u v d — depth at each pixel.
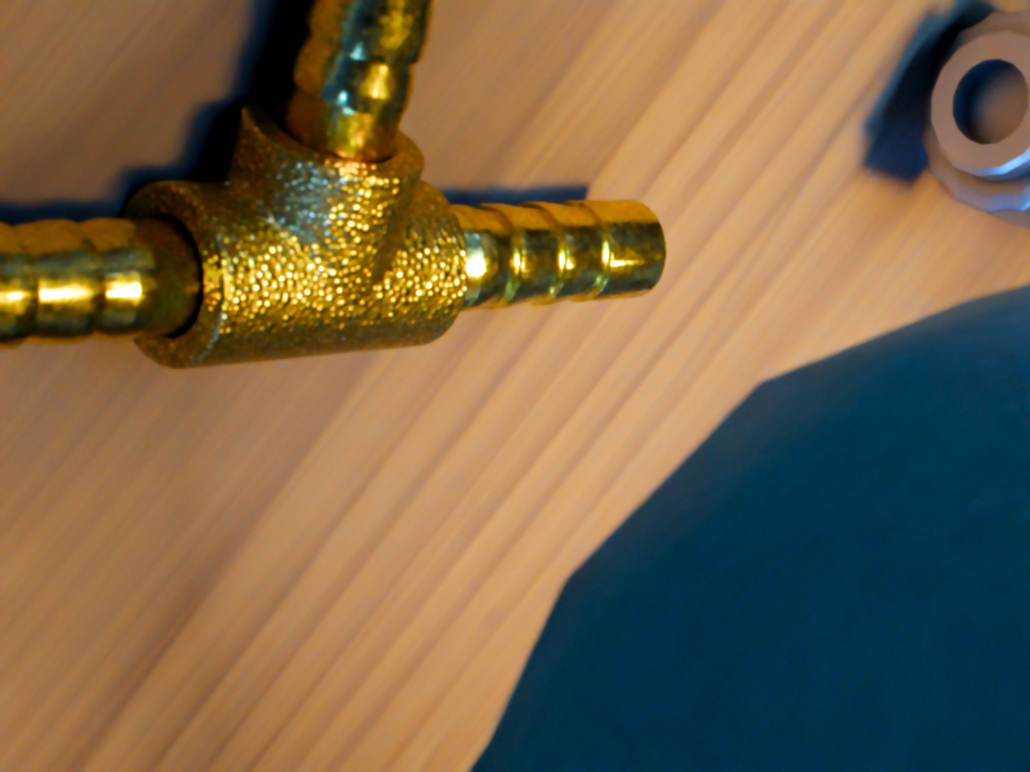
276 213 0.186
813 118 0.249
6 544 0.199
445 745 0.265
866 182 0.263
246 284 0.183
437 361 0.227
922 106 0.257
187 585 0.219
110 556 0.209
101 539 0.207
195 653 0.225
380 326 0.196
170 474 0.209
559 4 0.211
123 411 0.201
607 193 0.231
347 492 0.228
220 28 0.185
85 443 0.199
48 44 0.174
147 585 0.215
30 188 0.180
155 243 0.180
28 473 0.197
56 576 0.206
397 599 0.243
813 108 0.248
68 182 0.183
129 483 0.206
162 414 0.204
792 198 0.255
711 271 0.251
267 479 0.219
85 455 0.200
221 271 0.181
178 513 0.212
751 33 0.233
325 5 0.182
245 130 0.186
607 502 0.261
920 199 0.273
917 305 0.286
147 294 0.179
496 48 0.209
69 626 0.210
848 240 0.267
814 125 0.250
